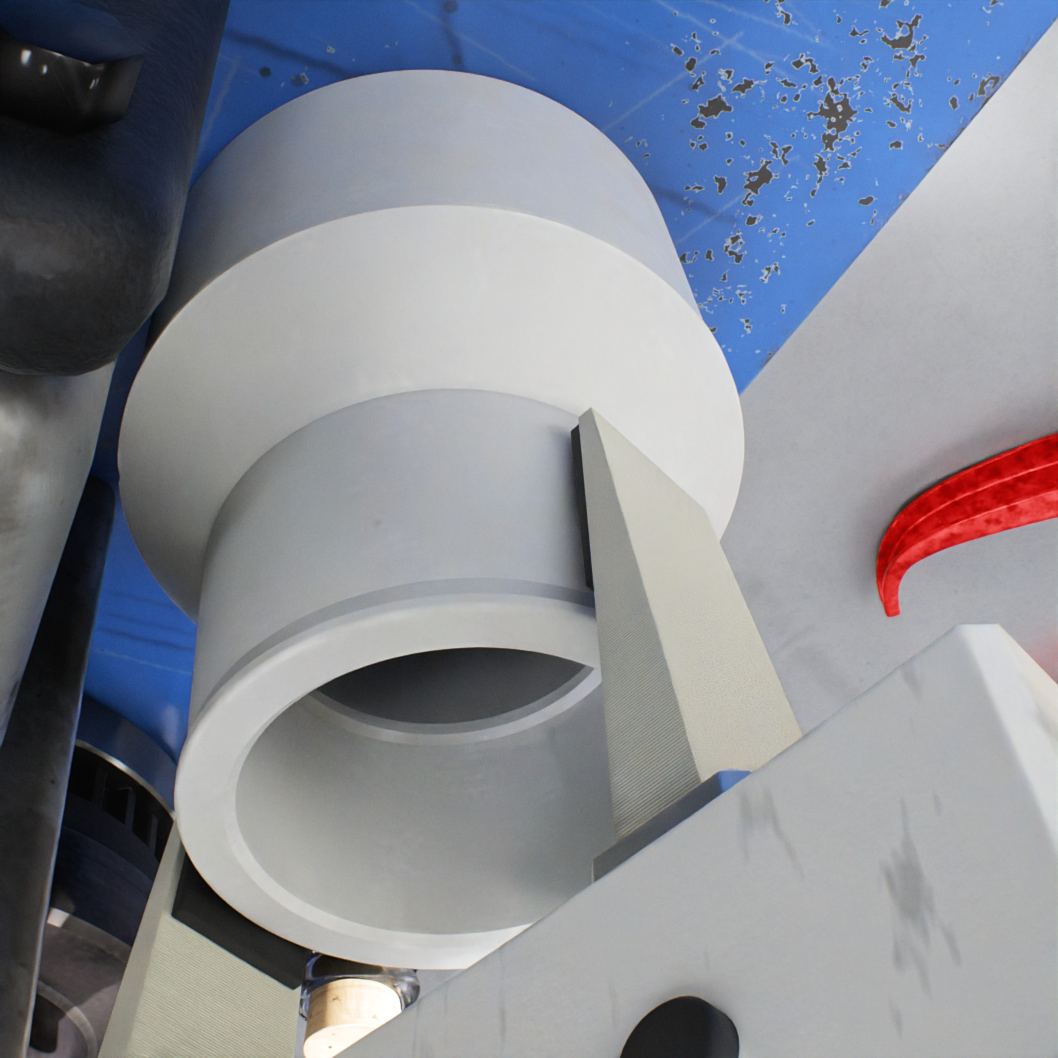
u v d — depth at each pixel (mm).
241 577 158
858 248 243
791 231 239
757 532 1297
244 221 191
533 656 214
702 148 228
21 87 109
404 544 147
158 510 190
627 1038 67
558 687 197
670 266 201
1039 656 1441
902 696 68
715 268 243
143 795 295
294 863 171
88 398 131
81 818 276
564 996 72
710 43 217
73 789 285
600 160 211
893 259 1125
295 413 171
